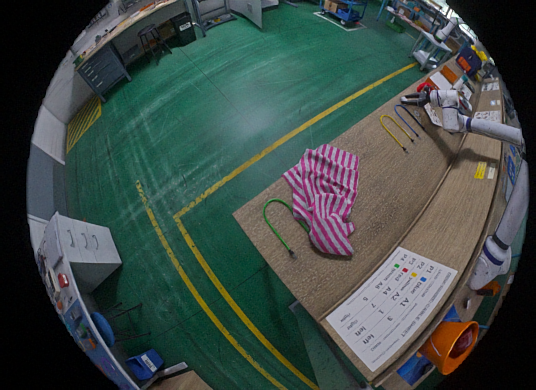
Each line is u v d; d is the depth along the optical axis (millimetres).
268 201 768
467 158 754
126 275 1365
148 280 1370
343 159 828
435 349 399
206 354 1200
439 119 944
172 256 1445
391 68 2180
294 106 1879
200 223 1534
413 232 699
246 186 1629
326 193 754
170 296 1343
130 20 1332
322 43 2266
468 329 372
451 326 438
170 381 959
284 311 1344
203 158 1701
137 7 1392
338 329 545
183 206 1571
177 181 1636
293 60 2112
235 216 756
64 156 1738
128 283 1344
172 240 1485
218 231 1519
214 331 1274
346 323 549
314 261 710
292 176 798
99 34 1268
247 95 1919
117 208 1547
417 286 492
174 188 1616
